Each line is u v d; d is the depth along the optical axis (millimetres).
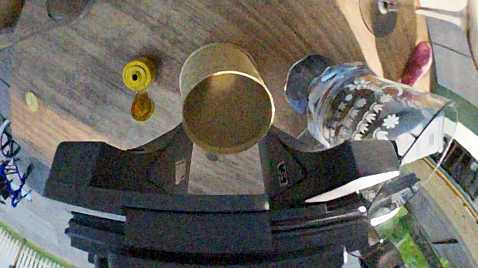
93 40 116
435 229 1120
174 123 179
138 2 109
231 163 220
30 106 125
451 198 667
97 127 164
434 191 711
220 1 122
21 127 134
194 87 89
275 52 153
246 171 232
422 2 114
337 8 132
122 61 135
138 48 132
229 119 111
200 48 140
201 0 119
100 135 170
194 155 205
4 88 180
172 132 103
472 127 122
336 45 154
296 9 132
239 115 111
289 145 84
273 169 106
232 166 223
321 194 54
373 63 169
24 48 89
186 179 125
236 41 144
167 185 84
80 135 165
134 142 183
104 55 127
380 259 223
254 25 137
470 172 1354
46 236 2013
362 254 282
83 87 137
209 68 94
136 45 130
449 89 176
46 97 129
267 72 164
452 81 157
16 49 84
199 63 111
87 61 125
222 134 116
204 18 129
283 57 157
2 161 787
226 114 109
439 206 635
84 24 105
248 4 126
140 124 173
